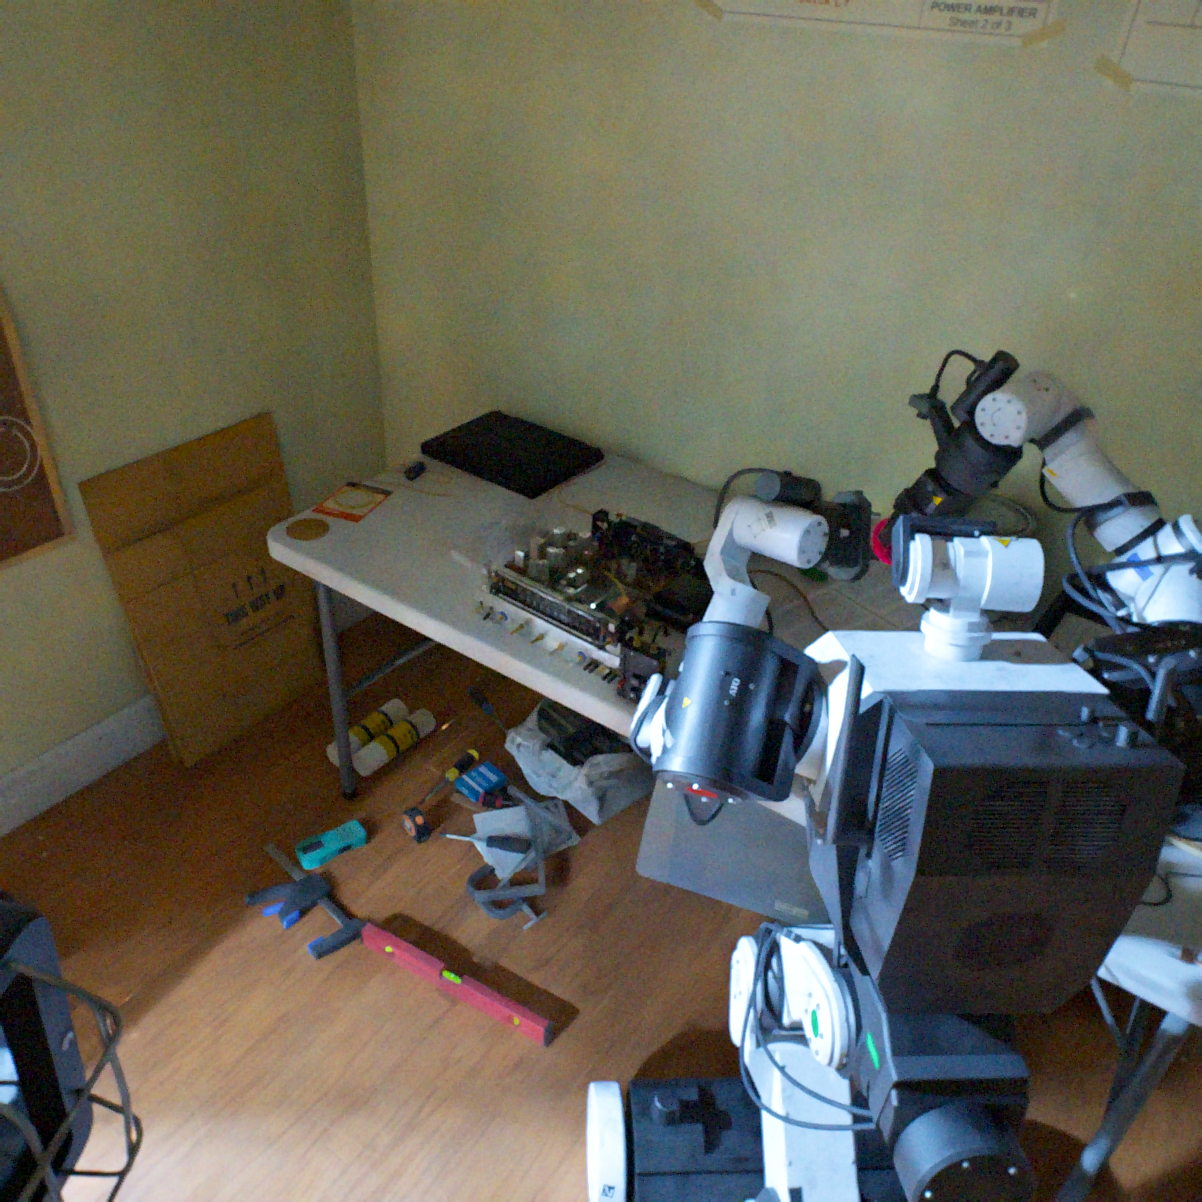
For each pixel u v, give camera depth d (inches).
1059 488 48.74
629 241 82.45
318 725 102.77
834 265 73.41
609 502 84.49
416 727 100.09
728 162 74.63
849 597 74.23
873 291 72.60
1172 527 45.42
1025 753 30.54
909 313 71.80
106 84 73.89
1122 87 58.91
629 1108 65.16
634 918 84.88
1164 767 30.20
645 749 44.84
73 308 77.75
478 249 91.99
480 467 86.17
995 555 35.21
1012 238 65.81
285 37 84.24
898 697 33.65
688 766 34.16
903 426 75.79
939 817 30.35
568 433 95.52
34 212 72.96
